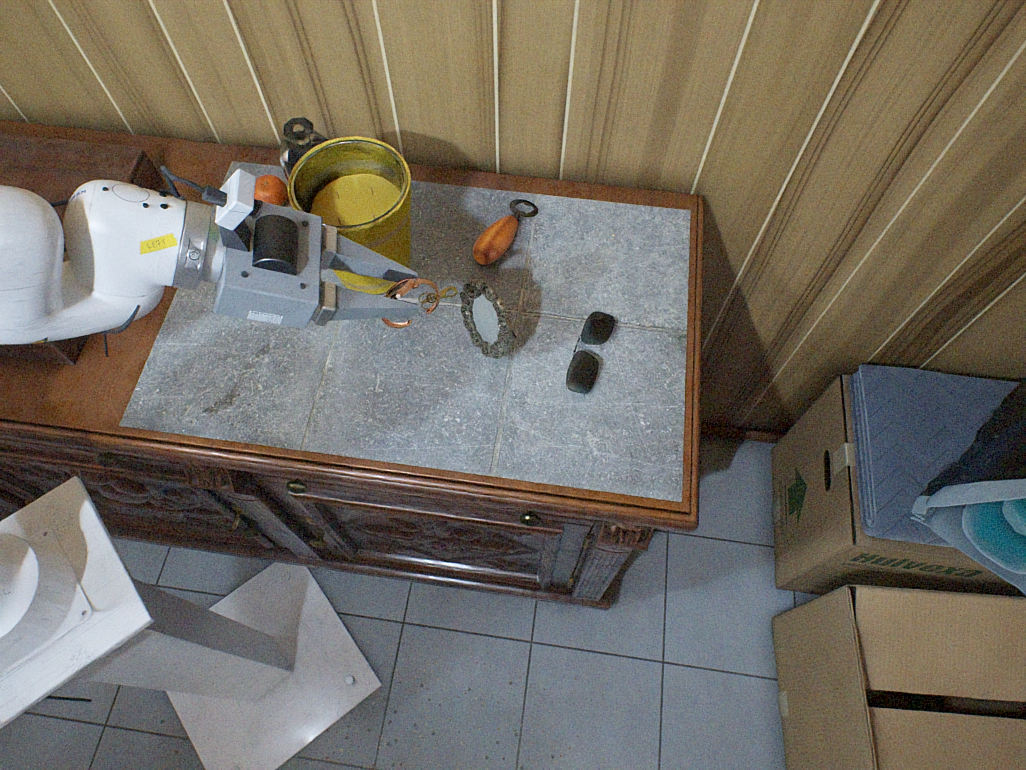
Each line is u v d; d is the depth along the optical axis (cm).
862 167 99.9
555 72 93.1
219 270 62.0
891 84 87.7
